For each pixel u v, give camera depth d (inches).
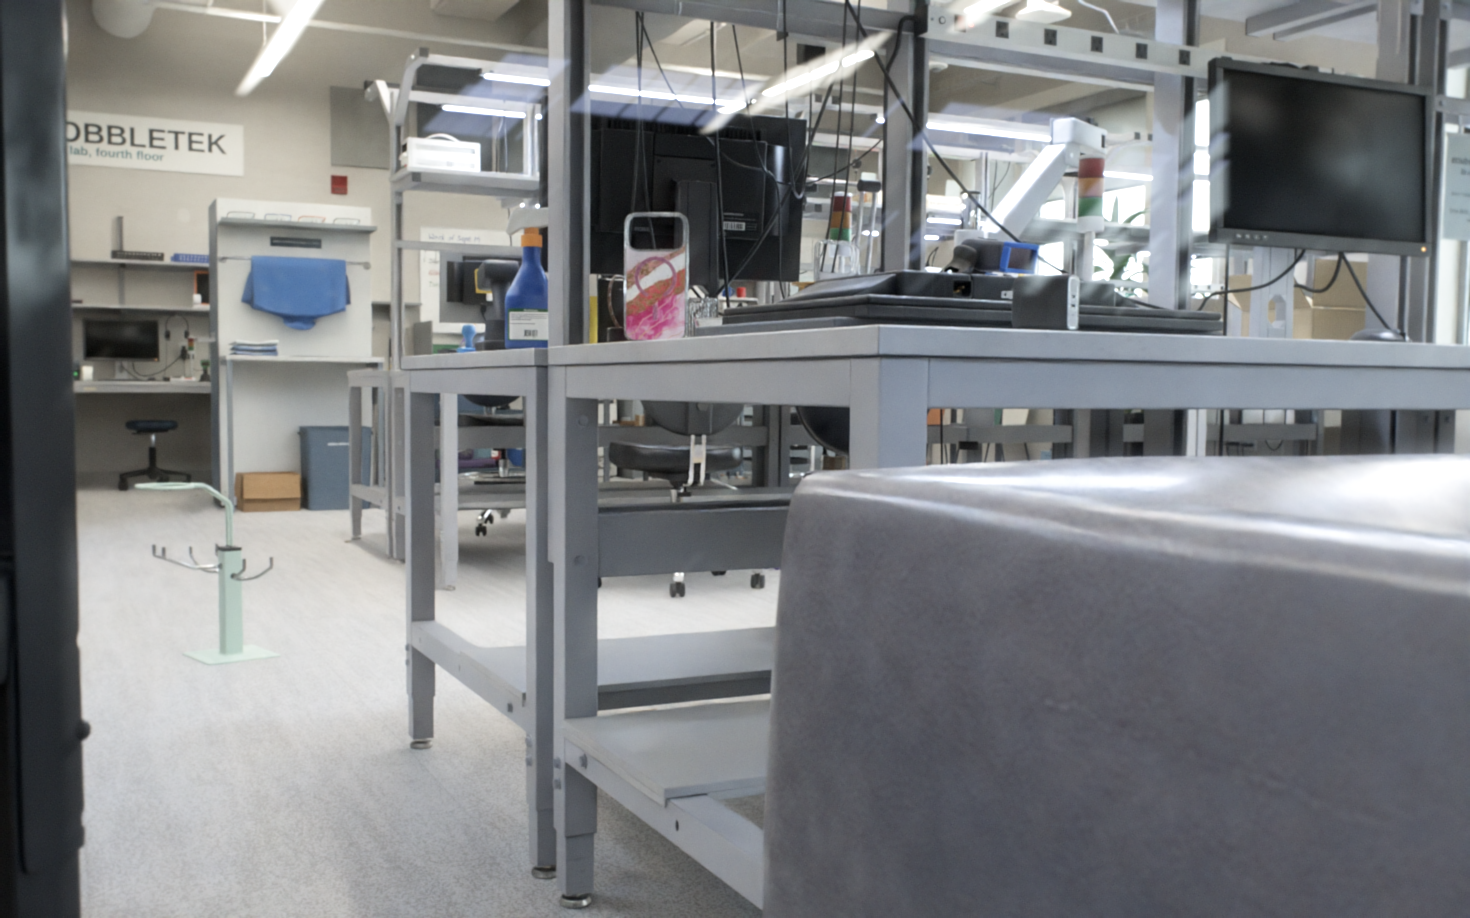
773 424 258.54
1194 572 19.16
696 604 189.52
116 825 92.70
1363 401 57.80
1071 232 286.01
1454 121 114.73
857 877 26.26
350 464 262.26
